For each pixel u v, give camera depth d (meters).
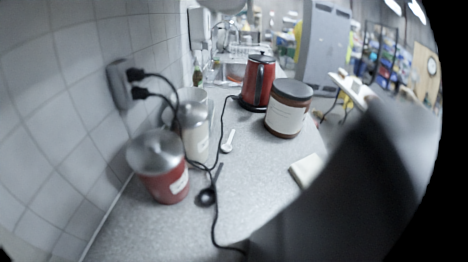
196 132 0.337
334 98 2.294
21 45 0.093
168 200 0.287
